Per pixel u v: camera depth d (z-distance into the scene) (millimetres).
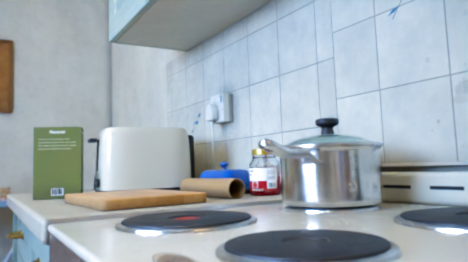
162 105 1936
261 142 529
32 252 1101
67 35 2608
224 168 1139
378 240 374
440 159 750
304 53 1074
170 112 1828
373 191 677
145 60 2151
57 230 580
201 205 796
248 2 1210
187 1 1187
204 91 1553
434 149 761
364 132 900
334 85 980
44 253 882
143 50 2181
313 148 673
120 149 1152
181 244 435
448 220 480
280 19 1164
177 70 1772
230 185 973
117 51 2603
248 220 570
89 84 2644
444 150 744
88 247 437
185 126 1691
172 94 1813
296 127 1095
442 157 747
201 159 1562
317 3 1036
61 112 2545
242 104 1324
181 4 1207
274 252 339
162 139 1205
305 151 625
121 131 1162
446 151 741
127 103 2402
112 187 1136
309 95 1054
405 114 814
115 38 1499
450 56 738
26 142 2434
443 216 515
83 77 2630
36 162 1139
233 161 1364
